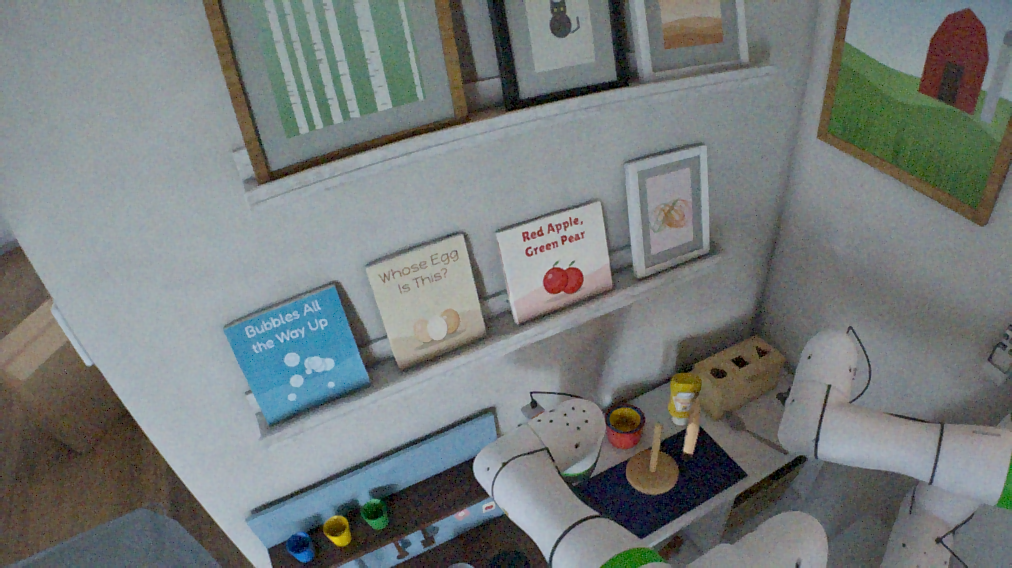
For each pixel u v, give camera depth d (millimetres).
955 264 1021
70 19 493
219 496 1038
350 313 962
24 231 596
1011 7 699
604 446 1419
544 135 942
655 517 1267
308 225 828
